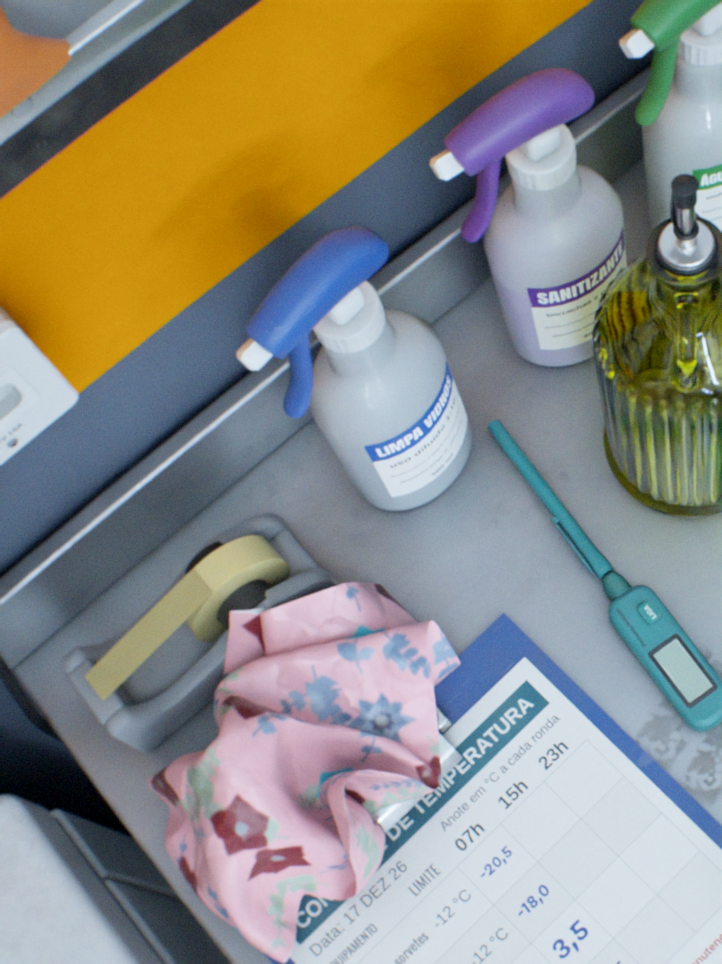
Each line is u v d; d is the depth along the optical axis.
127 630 0.816
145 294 0.713
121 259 0.680
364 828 0.740
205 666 0.805
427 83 0.753
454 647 0.844
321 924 0.790
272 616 0.793
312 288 0.658
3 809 0.806
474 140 0.686
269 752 0.741
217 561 0.786
